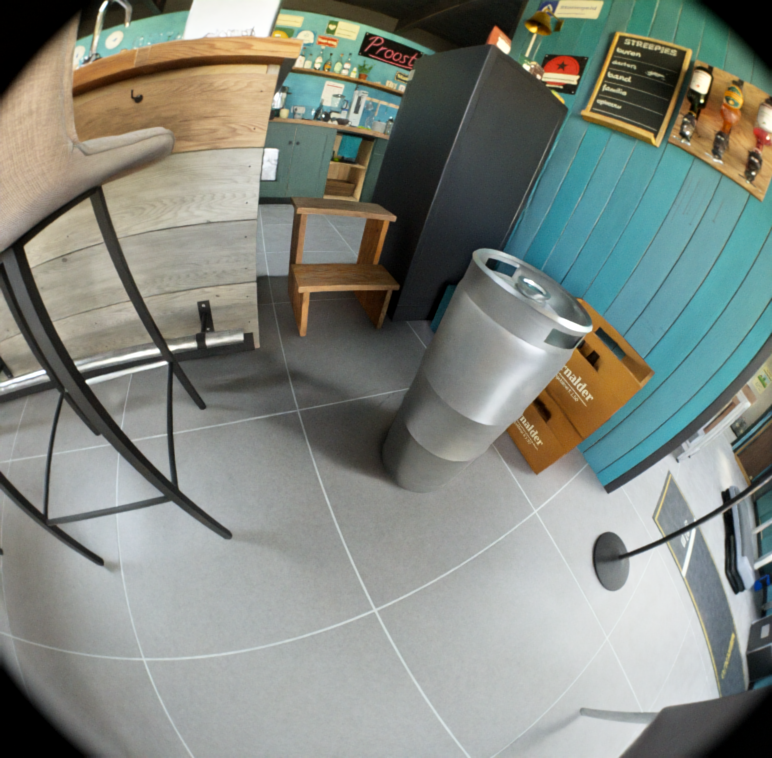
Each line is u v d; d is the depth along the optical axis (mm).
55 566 195
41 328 97
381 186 1116
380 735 249
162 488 299
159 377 701
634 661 364
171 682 193
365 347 1082
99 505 381
